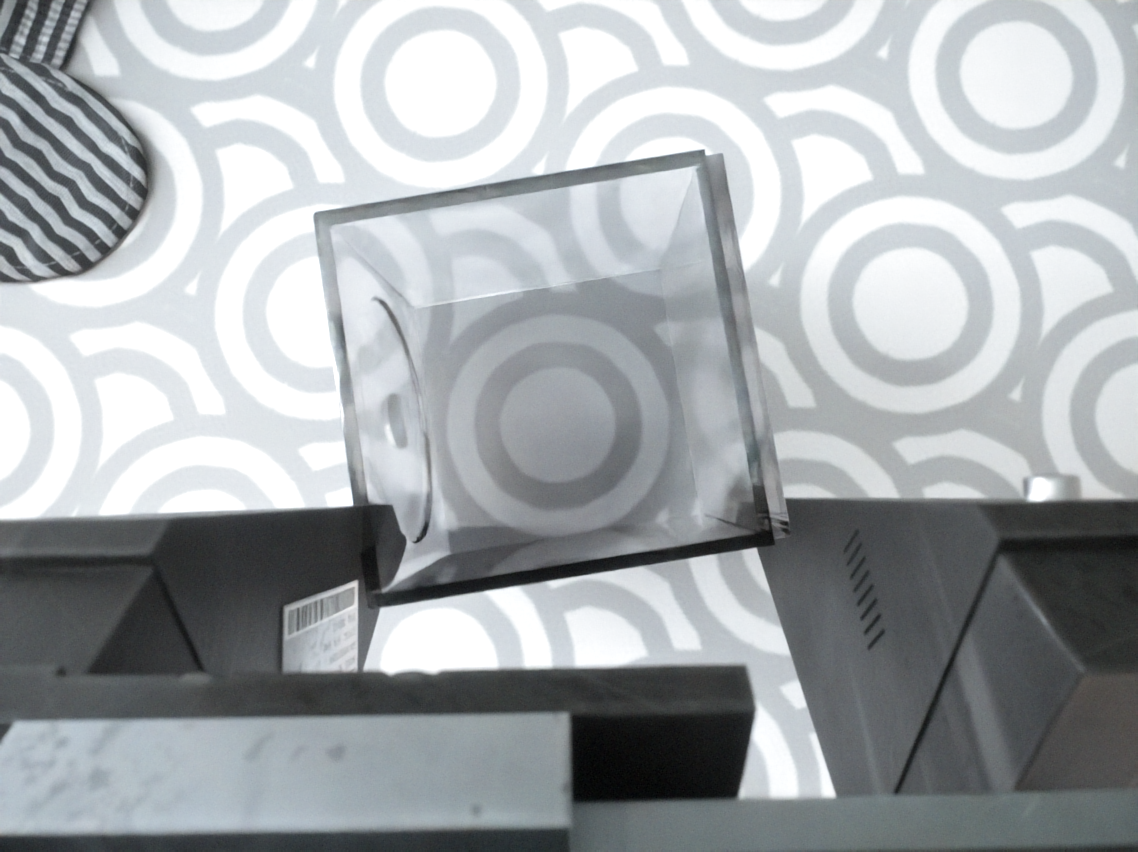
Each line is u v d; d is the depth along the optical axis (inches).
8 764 1.98
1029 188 8.57
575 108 8.69
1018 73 8.65
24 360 8.58
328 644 4.65
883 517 3.80
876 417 8.42
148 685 2.19
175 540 2.91
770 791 8.17
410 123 8.71
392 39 8.77
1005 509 2.88
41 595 2.68
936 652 3.26
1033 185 8.57
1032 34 8.68
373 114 8.72
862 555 4.08
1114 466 8.35
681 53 8.72
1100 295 8.48
